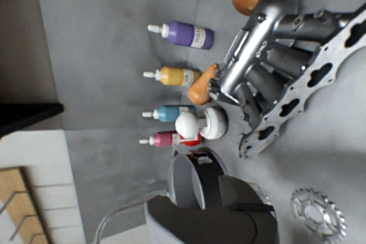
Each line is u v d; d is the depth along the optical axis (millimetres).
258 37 242
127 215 878
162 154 768
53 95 472
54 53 424
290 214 270
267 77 247
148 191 856
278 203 289
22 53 402
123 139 638
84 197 694
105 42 459
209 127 384
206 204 371
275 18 226
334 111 212
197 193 540
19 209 580
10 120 380
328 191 221
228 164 408
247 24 254
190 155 459
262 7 230
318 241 235
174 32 393
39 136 509
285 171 275
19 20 374
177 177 552
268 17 228
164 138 573
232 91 295
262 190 317
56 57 429
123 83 535
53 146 542
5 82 415
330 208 217
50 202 641
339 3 204
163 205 148
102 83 507
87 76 481
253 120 261
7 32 375
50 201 639
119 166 694
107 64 488
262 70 256
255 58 259
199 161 428
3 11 357
